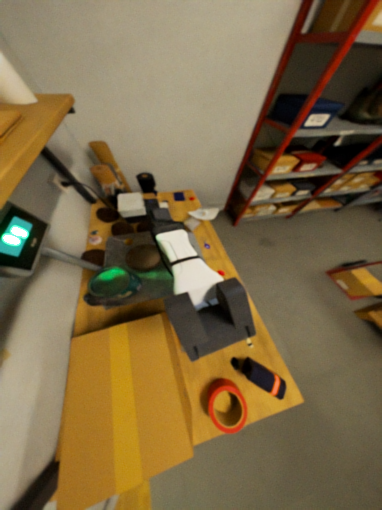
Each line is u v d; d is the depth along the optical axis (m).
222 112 0.968
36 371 0.361
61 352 0.438
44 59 0.638
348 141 1.423
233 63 0.769
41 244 0.302
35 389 0.349
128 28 0.611
